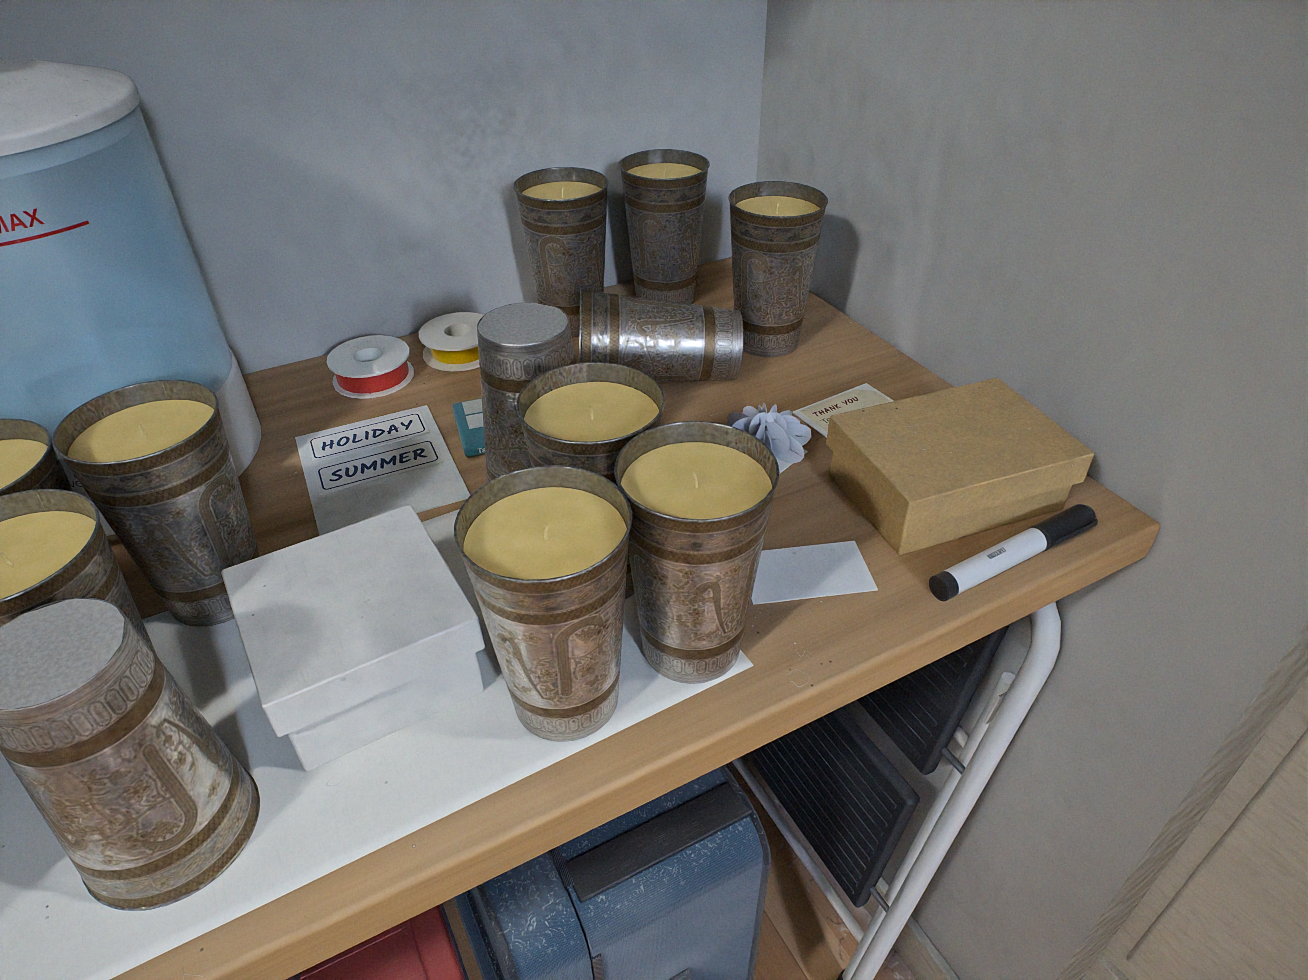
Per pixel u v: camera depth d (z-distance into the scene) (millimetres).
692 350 685
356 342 740
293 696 401
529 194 741
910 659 513
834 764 954
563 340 528
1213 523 554
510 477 417
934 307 718
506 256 803
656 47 759
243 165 657
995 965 950
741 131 848
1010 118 595
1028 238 613
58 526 407
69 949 372
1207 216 497
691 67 786
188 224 661
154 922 380
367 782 434
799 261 698
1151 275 539
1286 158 452
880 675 505
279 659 417
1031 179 595
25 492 407
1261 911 750
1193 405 541
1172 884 831
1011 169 607
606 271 865
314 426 680
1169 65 490
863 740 914
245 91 630
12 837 412
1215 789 688
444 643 434
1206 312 515
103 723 329
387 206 726
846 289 814
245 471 636
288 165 672
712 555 407
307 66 640
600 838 700
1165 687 628
